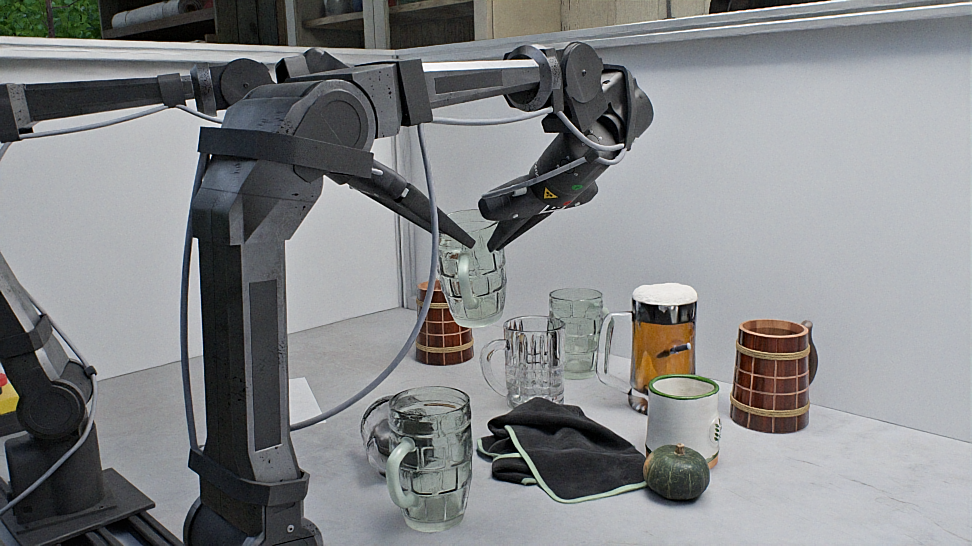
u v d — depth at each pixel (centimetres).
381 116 52.2
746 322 109.7
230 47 138.9
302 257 158.1
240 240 47.8
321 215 159.9
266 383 50.3
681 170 123.6
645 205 129.4
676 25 116.9
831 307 110.2
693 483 85.8
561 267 144.7
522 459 95.7
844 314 109.0
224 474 50.6
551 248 145.6
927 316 101.5
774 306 116.2
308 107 48.2
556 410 103.3
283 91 50.6
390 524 84.6
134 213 133.8
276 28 316.0
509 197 78.5
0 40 114.4
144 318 137.3
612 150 72.1
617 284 136.1
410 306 174.3
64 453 81.4
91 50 123.7
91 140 127.6
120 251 133.0
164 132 135.6
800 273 112.6
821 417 109.6
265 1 311.1
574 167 72.4
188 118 138.3
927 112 97.6
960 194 96.5
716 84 117.0
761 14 107.5
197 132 139.7
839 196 106.9
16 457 79.7
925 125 98.0
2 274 77.8
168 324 140.5
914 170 99.8
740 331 106.8
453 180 161.8
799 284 112.9
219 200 48.3
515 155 148.3
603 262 137.5
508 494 90.4
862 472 93.3
